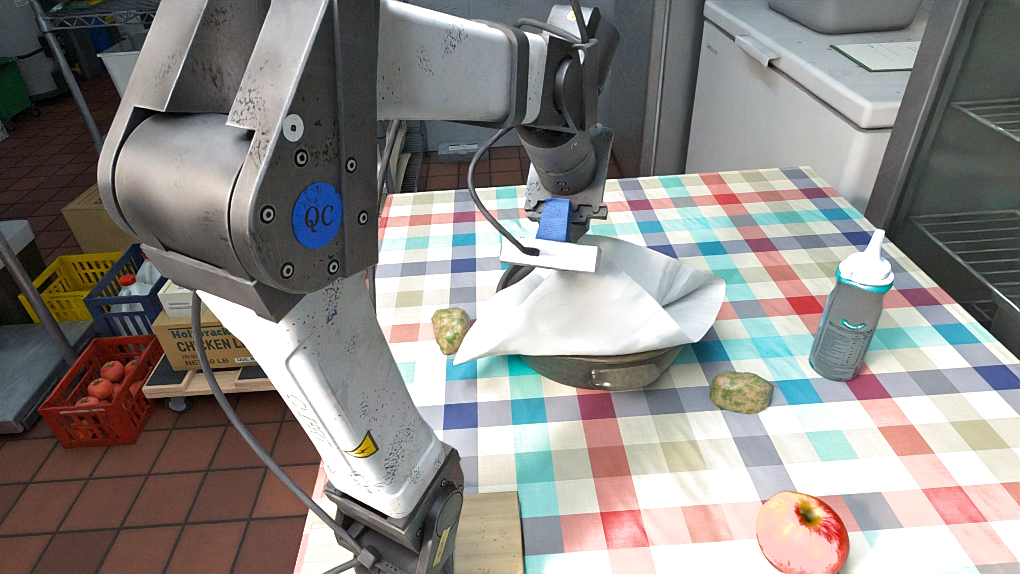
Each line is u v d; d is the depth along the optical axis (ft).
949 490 1.848
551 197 1.912
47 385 6.120
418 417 1.256
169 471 5.401
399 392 1.173
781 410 2.139
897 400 2.149
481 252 3.085
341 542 1.453
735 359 2.359
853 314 2.060
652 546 1.750
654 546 1.750
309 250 0.773
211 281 0.806
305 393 1.001
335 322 0.940
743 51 6.056
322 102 0.731
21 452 5.668
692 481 1.920
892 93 4.222
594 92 1.449
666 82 7.693
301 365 0.929
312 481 5.236
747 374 2.159
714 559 1.709
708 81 7.082
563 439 2.083
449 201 3.557
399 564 1.412
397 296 2.812
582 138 1.622
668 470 1.959
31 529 4.989
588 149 1.713
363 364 1.050
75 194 10.236
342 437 1.080
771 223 3.171
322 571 1.678
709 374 2.300
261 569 4.603
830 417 2.102
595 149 1.912
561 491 1.915
